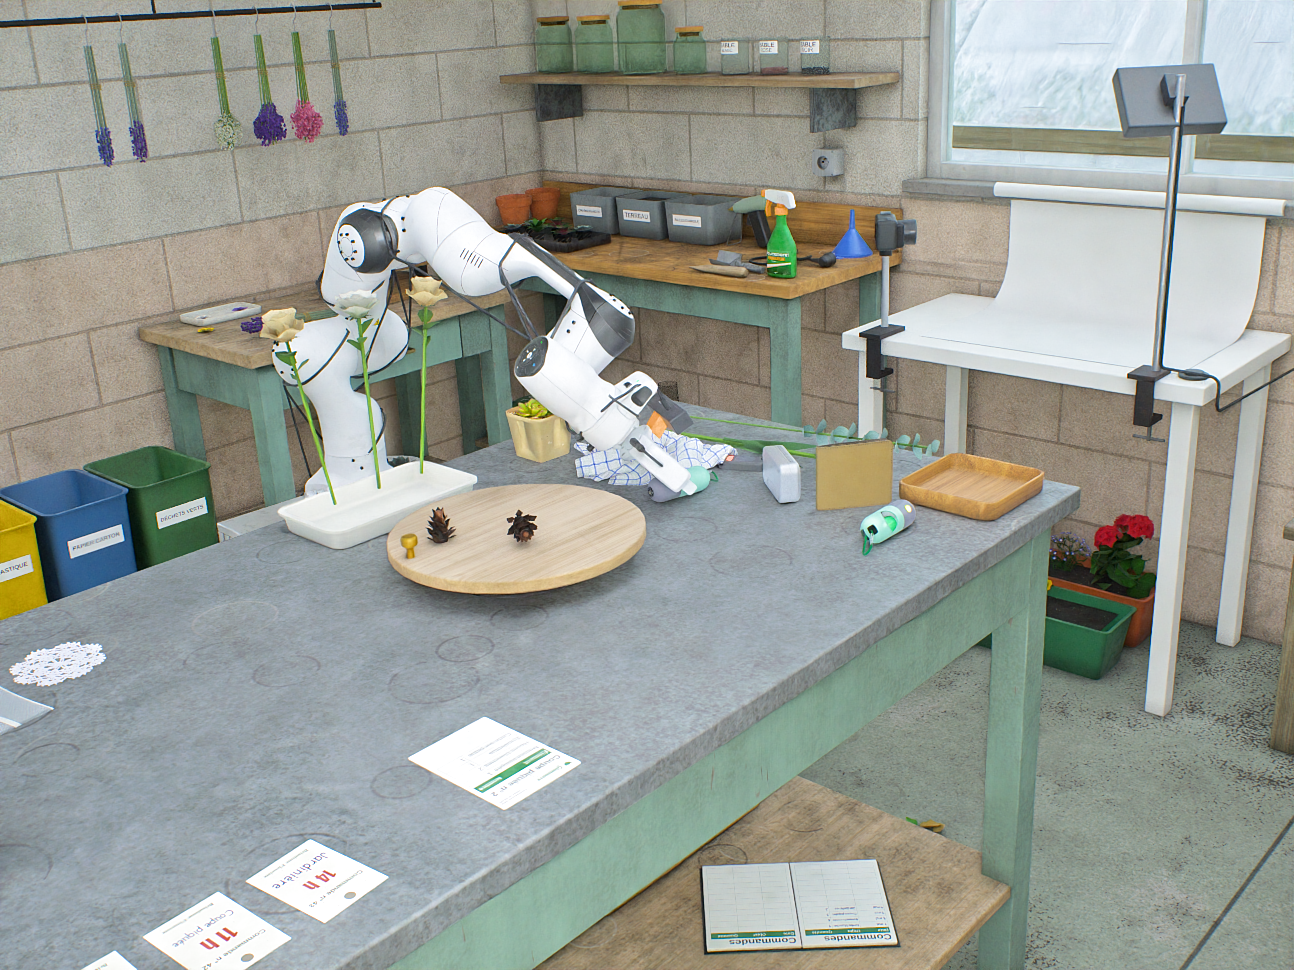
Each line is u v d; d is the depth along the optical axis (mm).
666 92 4214
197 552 1930
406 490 2125
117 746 1429
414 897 1166
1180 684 3233
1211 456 3370
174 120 3652
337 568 1852
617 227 4277
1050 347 3133
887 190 3780
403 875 1196
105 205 3556
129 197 3600
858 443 1955
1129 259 3338
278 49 3841
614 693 1487
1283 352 3129
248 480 4047
